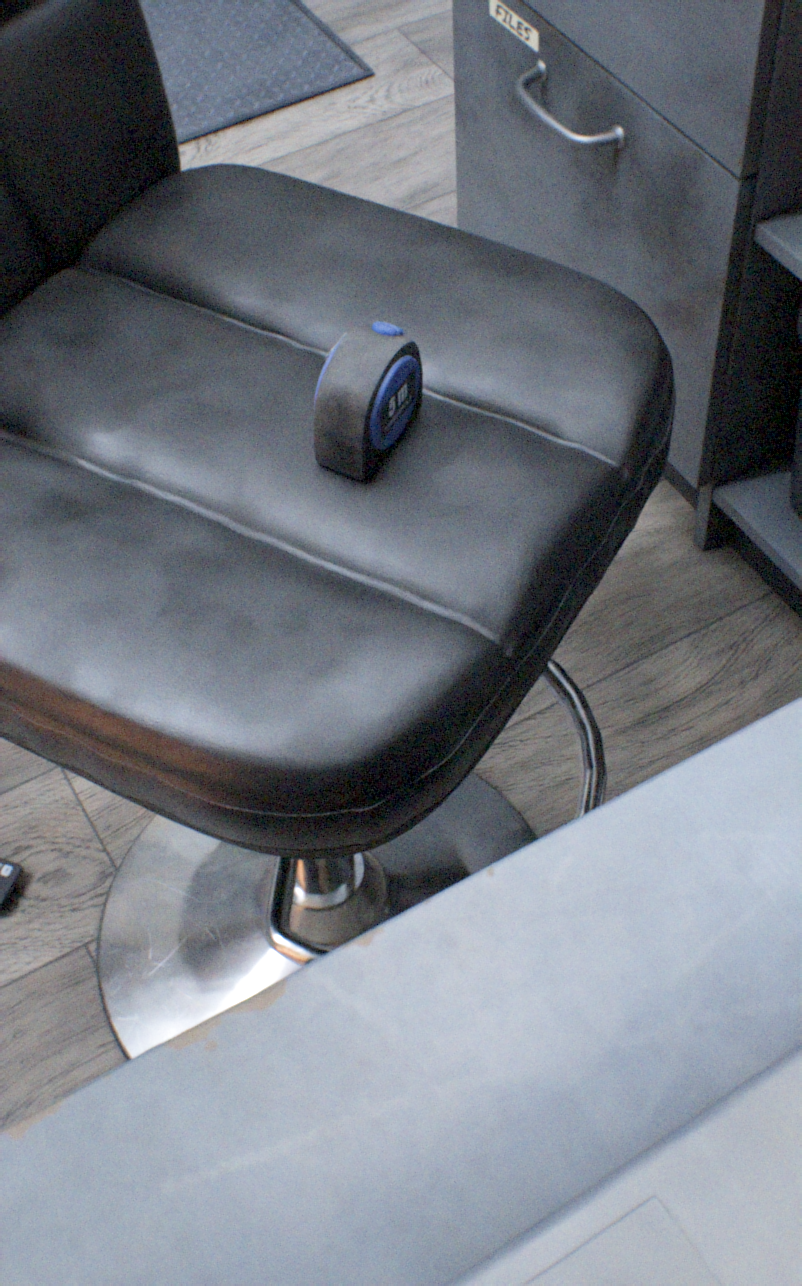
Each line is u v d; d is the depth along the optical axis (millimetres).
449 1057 394
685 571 1674
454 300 978
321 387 854
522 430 920
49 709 825
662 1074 390
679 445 1597
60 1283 362
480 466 892
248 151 2156
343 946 414
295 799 788
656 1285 340
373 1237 367
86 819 1503
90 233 1054
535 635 858
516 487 882
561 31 1461
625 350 952
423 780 811
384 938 415
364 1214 371
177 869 1441
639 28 1351
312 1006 403
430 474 889
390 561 859
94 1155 381
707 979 405
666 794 440
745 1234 347
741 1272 342
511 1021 400
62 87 991
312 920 1330
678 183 1400
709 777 443
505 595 843
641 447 928
